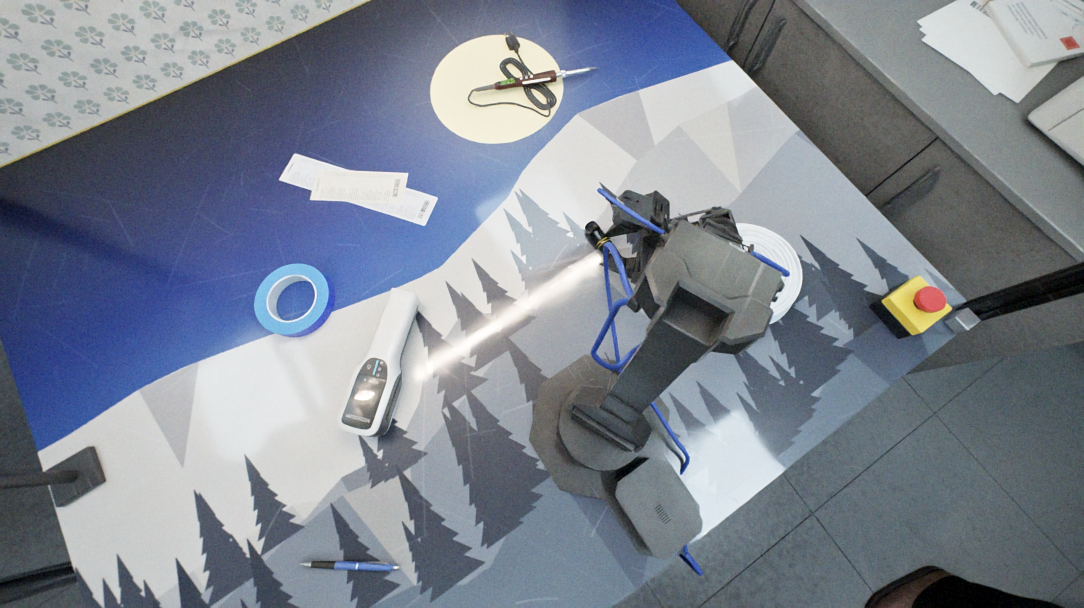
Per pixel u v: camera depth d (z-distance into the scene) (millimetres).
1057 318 928
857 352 773
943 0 993
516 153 885
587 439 651
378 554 680
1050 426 1447
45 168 870
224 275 809
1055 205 847
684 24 983
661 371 413
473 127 903
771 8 1094
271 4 899
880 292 805
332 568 666
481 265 817
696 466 719
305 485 707
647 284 364
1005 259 948
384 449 724
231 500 701
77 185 860
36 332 777
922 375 1491
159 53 861
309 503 700
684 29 979
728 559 1330
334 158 881
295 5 924
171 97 921
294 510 697
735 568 1323
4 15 716
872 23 974
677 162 881
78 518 694
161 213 844
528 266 817
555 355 770
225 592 665
